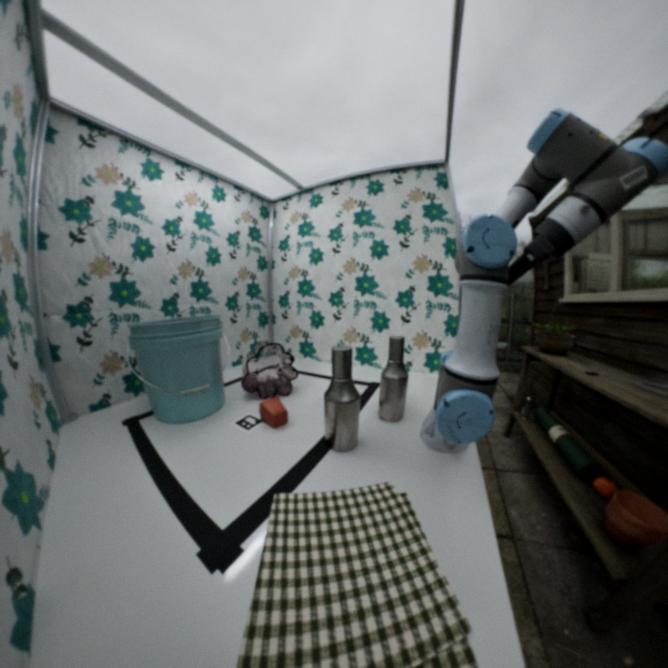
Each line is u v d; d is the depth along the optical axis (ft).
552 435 2.336
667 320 1.025
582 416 2.315
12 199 0.461
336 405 1.199
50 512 0.374
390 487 0.888
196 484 0.823
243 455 1.156
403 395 1.575
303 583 0.411
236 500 0.779
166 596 0.296
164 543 0.460
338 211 2.950
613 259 1.751
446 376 0.863
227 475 0.948
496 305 0.683
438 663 0.184
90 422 1.064
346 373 1.225
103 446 0.870
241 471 1.003
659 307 1.112
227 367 3.007
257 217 3.258
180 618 0.254
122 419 1.236
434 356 2.634
